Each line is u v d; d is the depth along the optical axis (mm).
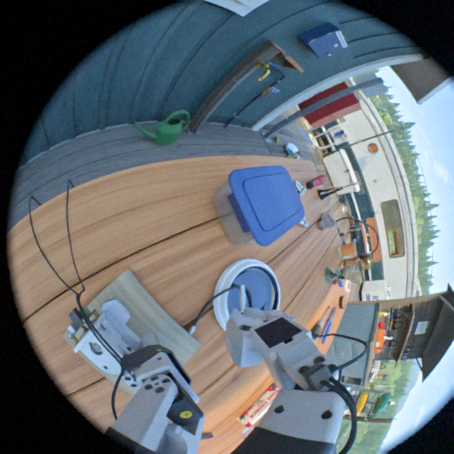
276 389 255
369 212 4012
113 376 78
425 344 997
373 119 2719
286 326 97
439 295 871
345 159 3123
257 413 191
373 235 3735
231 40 346
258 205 233
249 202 223
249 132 1631
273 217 254
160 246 197
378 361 1440
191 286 219
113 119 516
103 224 138
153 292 176
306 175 600
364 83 772
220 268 262
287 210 287
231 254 284
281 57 512
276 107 1327
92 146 480
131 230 168
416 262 3269
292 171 516
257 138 1732
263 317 162
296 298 401
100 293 112
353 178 3216
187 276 218
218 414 165
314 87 996
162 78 461
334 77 816
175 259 210
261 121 1536
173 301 194
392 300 1373
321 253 558
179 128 827
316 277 501
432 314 946
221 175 297
